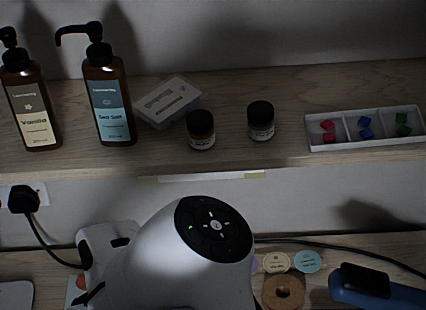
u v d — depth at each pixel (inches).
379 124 37.01
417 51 40.37
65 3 37.82
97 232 27.69
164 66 40.93
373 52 40.39
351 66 40.45
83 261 27.50
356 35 39.53
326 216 50.79
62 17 38.45
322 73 40.20
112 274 25.37
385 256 49.44
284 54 40.41
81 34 39.26
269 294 46.97
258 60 40.70
